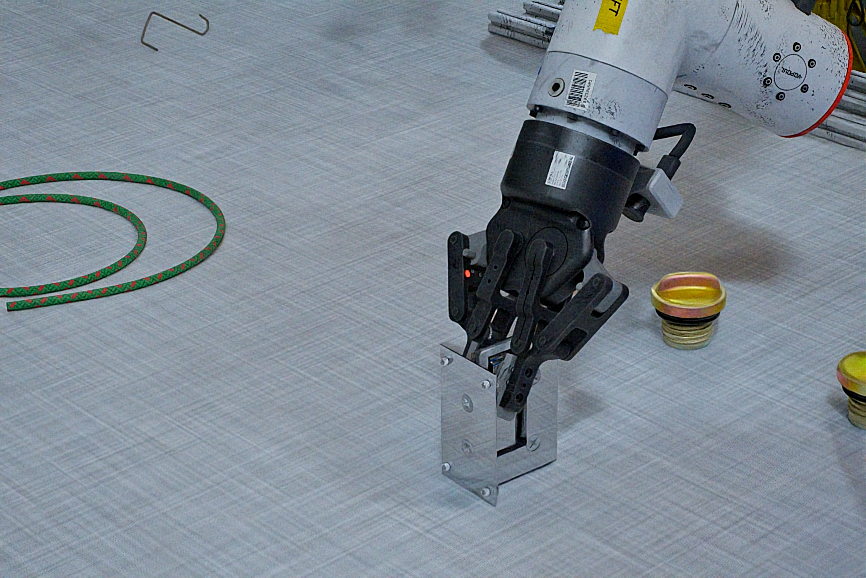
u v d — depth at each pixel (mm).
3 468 1267
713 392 1344
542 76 1212
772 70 1244
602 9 1193
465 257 1247
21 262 1548
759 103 1261
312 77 1922
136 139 1781
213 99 1871
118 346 1418
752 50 1232
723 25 1218
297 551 1176
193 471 1261
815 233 1576
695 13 1206
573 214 1198
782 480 1240
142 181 1685
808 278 1502
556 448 1258
